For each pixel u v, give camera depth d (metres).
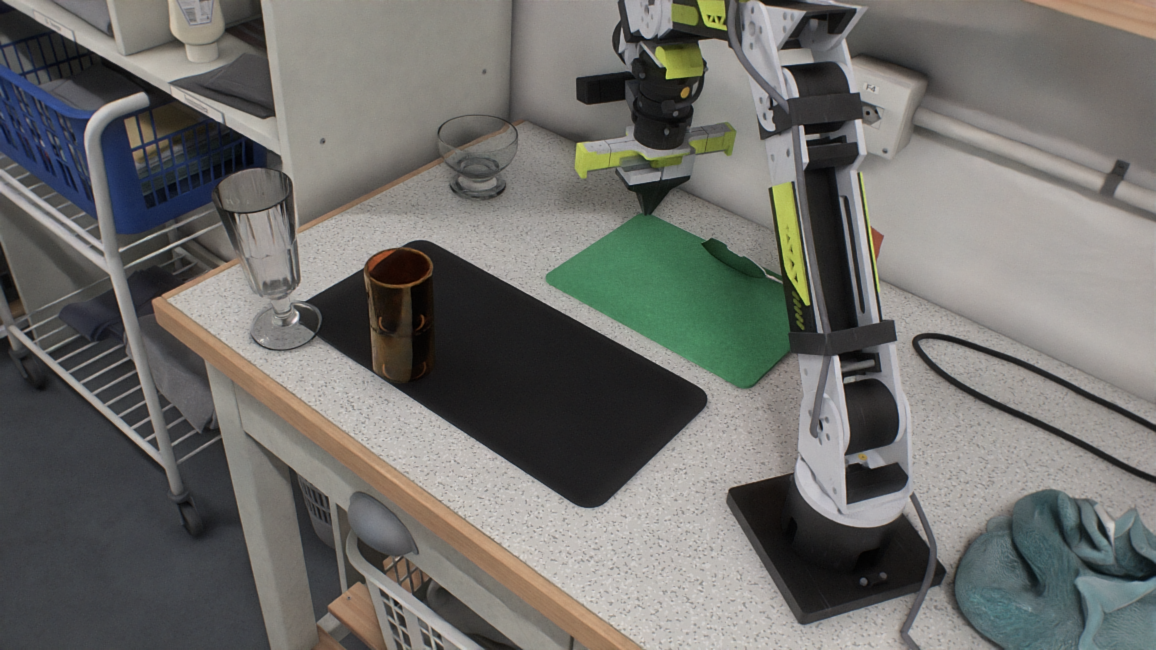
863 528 0.794
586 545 0.858
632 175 1.084
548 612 0.830
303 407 0.971
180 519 1.894
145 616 1.774
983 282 1.118
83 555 1.869
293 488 2.030
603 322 1.103
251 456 1.206
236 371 1.024
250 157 1.843
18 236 2.118
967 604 0.799
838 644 0.794
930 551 0.837
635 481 0.920
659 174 1.096
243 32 1.419
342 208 1.255
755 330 1.101
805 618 0.800
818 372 0.795
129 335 1.626
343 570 1.685
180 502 1.872
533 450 0.938
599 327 1.096
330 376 1.008
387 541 1.001
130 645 1.726
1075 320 1.067
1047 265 1.060
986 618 0.783
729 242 1.244
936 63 1.040
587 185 1.333
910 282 1.181
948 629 0.810
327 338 1.049
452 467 0.921
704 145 1.108
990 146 1.015
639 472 0.929
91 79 1.858
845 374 0.828
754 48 0.796
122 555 1.874
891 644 0.796
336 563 1.891
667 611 0.810
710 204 1.313
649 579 0.834
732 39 0.768
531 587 0.829
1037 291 1.080
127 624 1.758
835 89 0.774
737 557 0.857
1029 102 0.994
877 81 1.031
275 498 1.278
